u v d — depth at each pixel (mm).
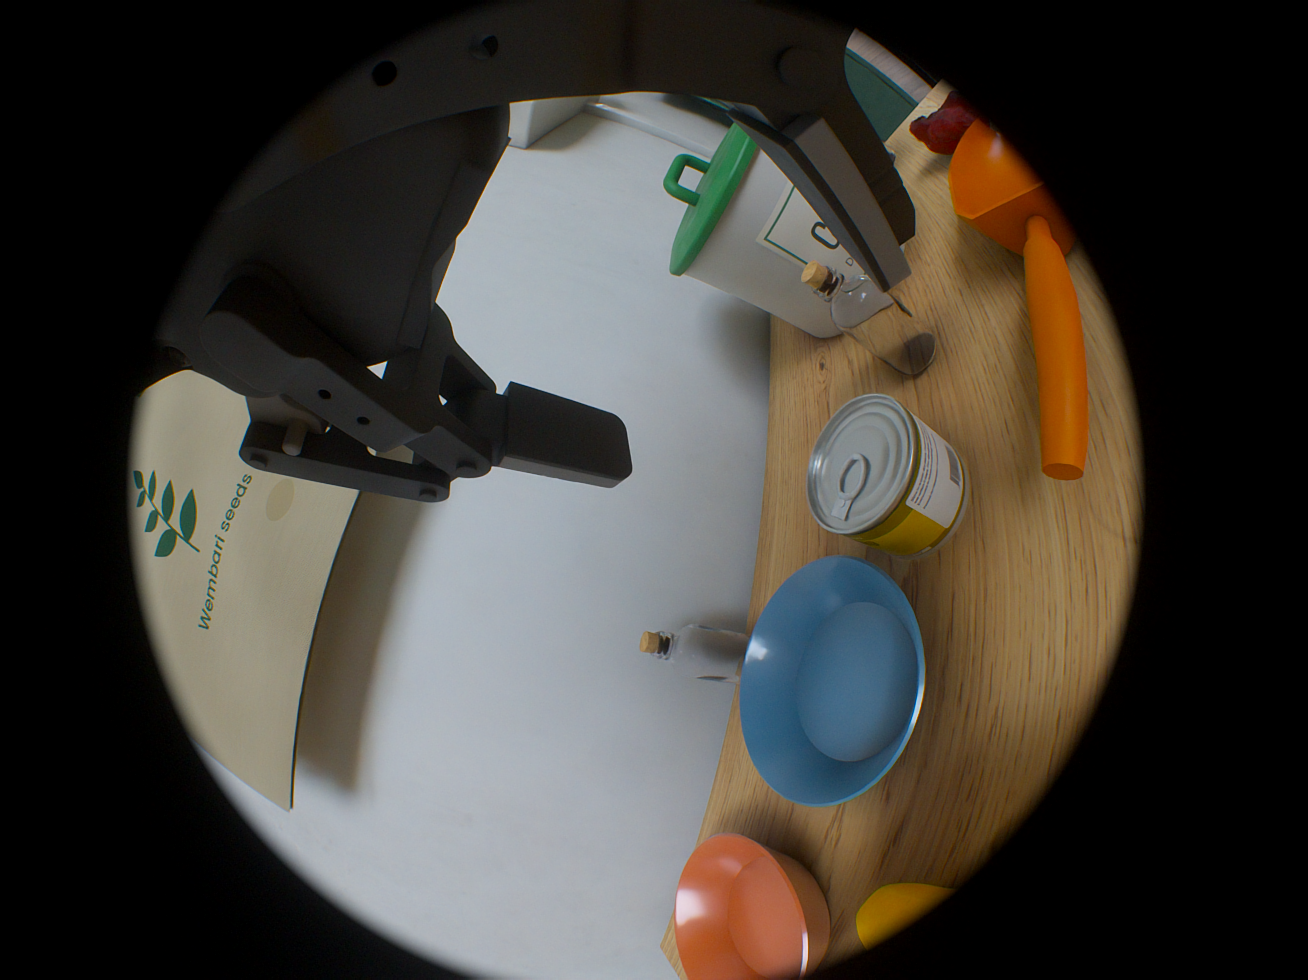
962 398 156
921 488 133
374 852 160
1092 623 63
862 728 151
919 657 113
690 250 239
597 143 521
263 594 160
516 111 381
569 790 235
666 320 407
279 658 156
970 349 153
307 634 170
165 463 138
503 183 408
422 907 151
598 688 270
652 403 364
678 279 439
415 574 250
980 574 125
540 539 291
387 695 215
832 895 106
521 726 242
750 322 458
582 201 439
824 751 167
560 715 254
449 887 169
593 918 192
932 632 141
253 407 54
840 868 114
